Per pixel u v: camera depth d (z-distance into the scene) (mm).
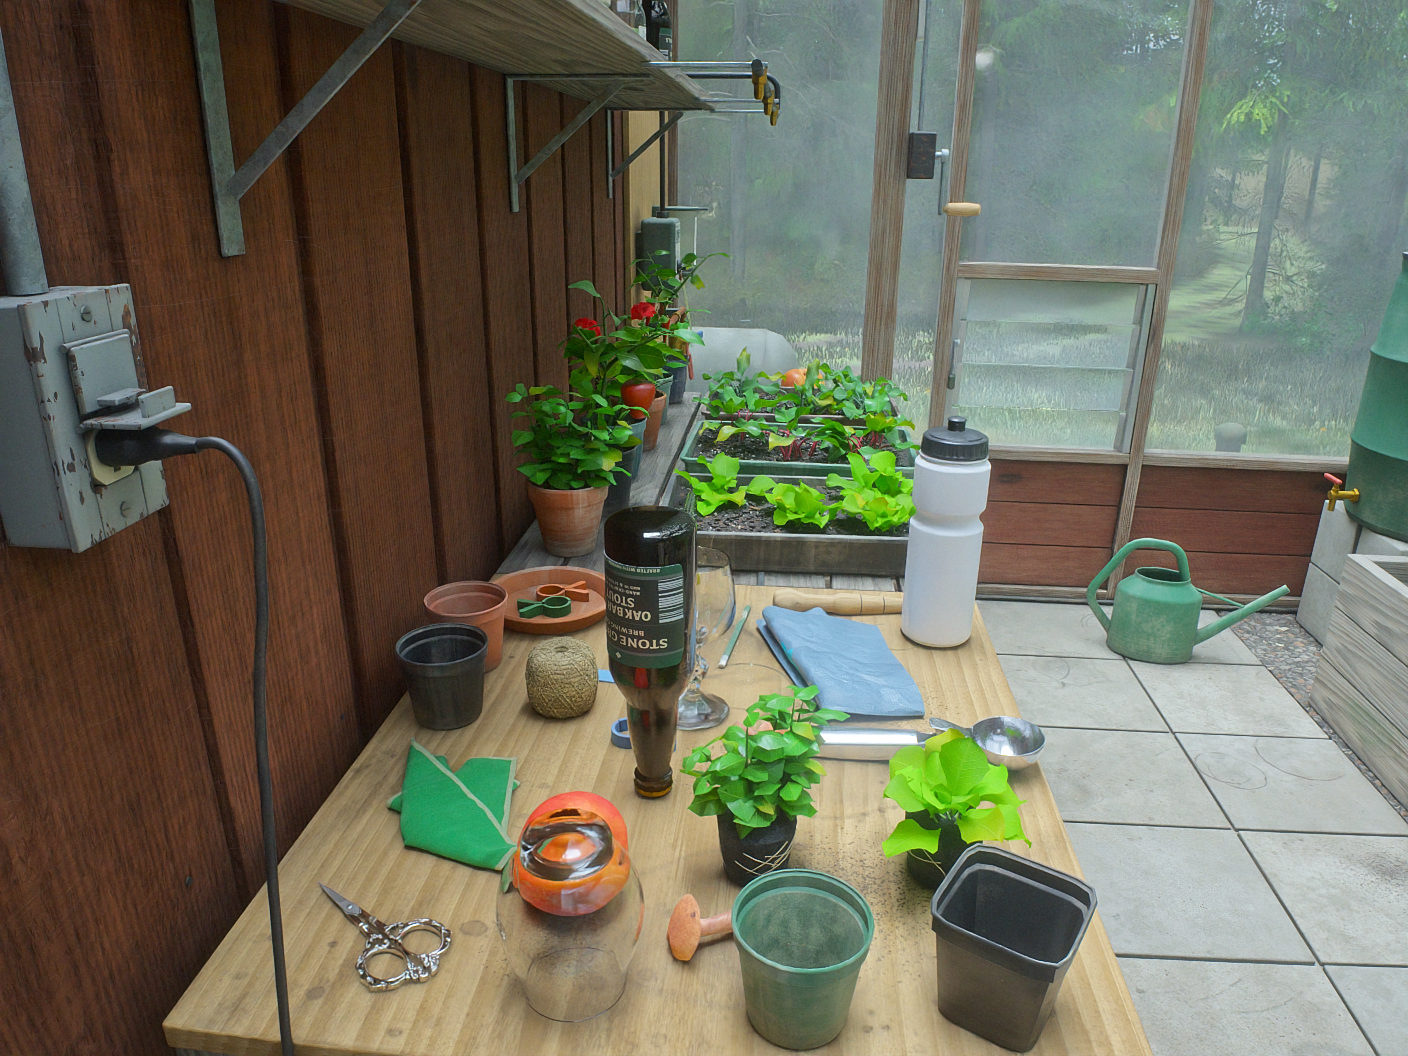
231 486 653
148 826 574
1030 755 759
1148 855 1875
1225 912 1723
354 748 864
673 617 677
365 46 578
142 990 569
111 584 535
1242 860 1857
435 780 741
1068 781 2111
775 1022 526
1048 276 2667
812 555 1159
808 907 574
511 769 782
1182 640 2593
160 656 582
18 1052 468
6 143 418
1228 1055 1431
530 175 1354
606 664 955
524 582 1113
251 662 687
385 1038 536
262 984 569
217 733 649
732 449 1544
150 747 574
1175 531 2912
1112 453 2829
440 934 606
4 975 459
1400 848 1884
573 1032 543
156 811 582
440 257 1023
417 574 999
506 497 1311
